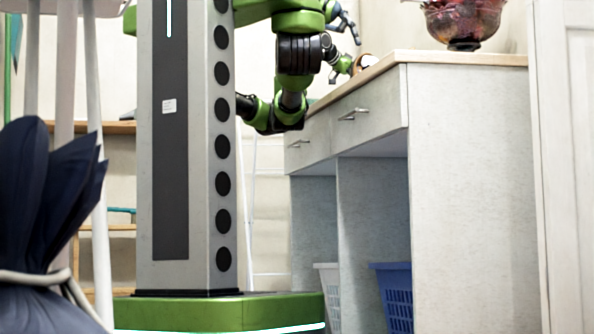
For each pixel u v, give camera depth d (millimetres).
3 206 416
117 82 3948
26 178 406
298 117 2653
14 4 1814
